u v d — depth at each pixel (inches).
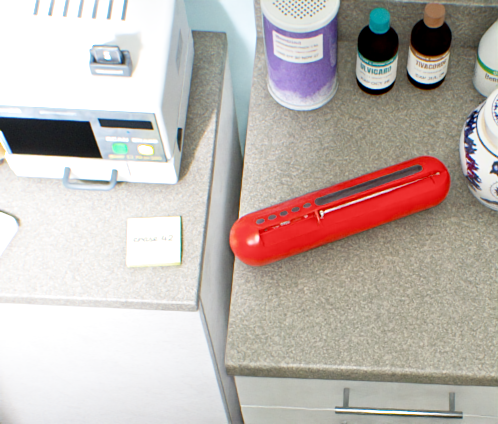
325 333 55.75
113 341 62.63
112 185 57.35
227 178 68.31
